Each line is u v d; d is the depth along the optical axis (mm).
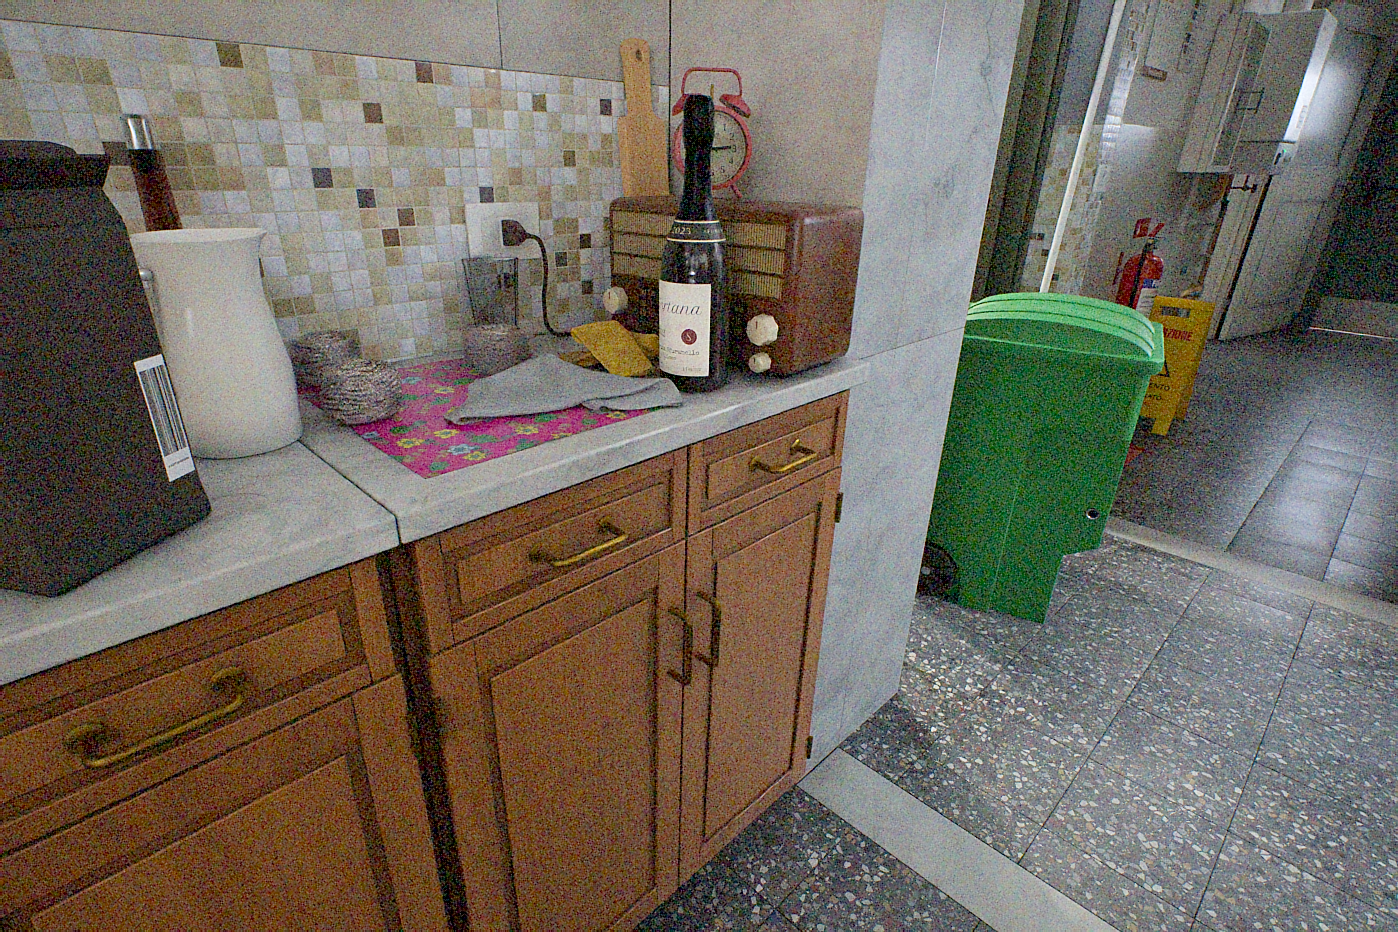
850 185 992
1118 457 1717
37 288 425
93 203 458
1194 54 2952
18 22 650
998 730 1593
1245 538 2429
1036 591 1936
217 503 584
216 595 494
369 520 561
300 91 817
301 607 561
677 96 1167
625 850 994
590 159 1111
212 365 631
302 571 532
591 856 940
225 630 520
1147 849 1323
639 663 883
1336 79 4596
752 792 1219
